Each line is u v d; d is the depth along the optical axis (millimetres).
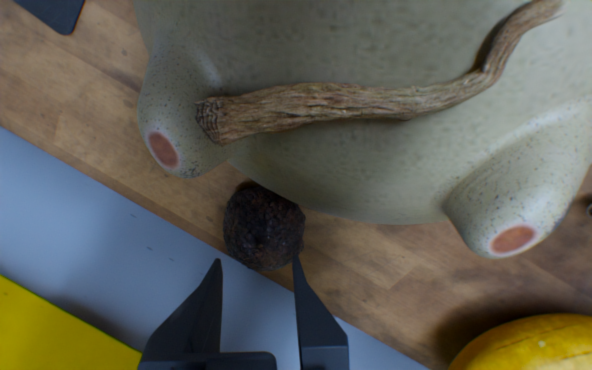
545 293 332
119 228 506
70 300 439
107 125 354
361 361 528
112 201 522
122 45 310
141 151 360
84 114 354
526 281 330
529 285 332
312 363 225
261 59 154
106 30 307
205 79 165
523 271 326
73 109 354
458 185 163
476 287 346
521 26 120
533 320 310
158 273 492
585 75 138
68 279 450
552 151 141
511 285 336
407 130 155
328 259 372
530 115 145
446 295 359
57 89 347
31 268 442
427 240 334
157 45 169
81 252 472
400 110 142
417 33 135
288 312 528
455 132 152
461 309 363
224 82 166
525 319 317
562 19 127
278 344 499
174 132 157
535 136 145
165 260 505
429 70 140
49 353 383
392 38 138
